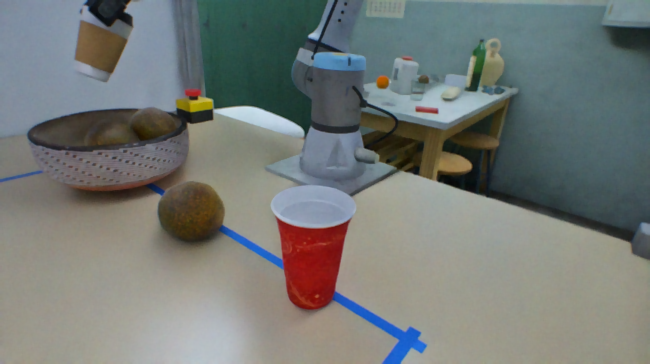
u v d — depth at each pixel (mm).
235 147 780
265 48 2587
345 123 609
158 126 554
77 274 385
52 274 383
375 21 2825
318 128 622
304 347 317
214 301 361
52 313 335
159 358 298
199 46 990
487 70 2223
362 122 1670
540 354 325
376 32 2848
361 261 436
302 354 310
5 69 720
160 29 933
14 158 656
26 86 754
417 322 351
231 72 2416
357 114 618
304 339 325
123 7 502
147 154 512
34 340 307
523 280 421
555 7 2114
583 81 2138
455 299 384
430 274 421
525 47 2265
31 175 596
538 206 2457
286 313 352
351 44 3017
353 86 585
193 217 403
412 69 1795
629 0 1814
